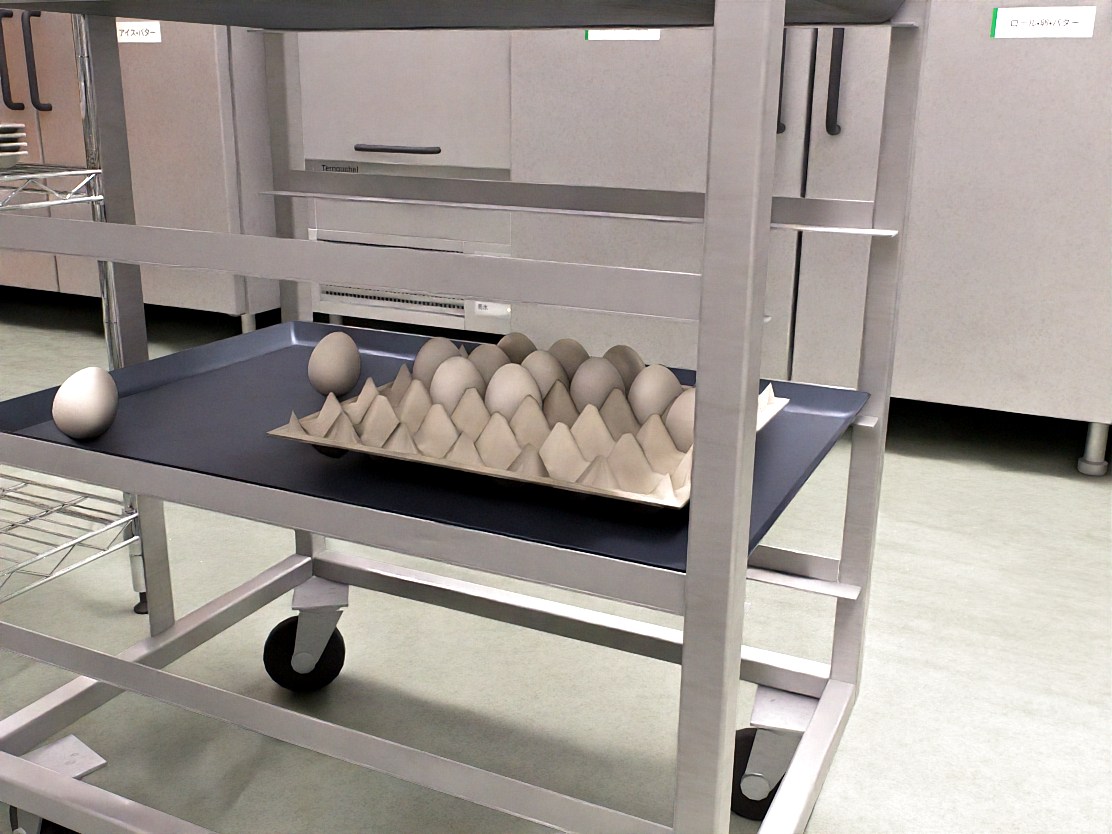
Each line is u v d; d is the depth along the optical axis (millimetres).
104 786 1056
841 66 1879
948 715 1196
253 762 1097
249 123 2567
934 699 1227
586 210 973
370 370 1031
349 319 3160
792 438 847
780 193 1979
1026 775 1093
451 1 661
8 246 715
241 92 2530
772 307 2040
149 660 1018
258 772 1081
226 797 1043
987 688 1251
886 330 888
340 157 2571
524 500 713
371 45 2458
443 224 2531
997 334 1880
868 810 1036
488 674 1267
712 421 504
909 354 1953
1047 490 1877
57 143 2724
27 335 2909
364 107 2508
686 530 668
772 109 469
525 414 779
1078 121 1745
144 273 2709
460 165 2438
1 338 2871
